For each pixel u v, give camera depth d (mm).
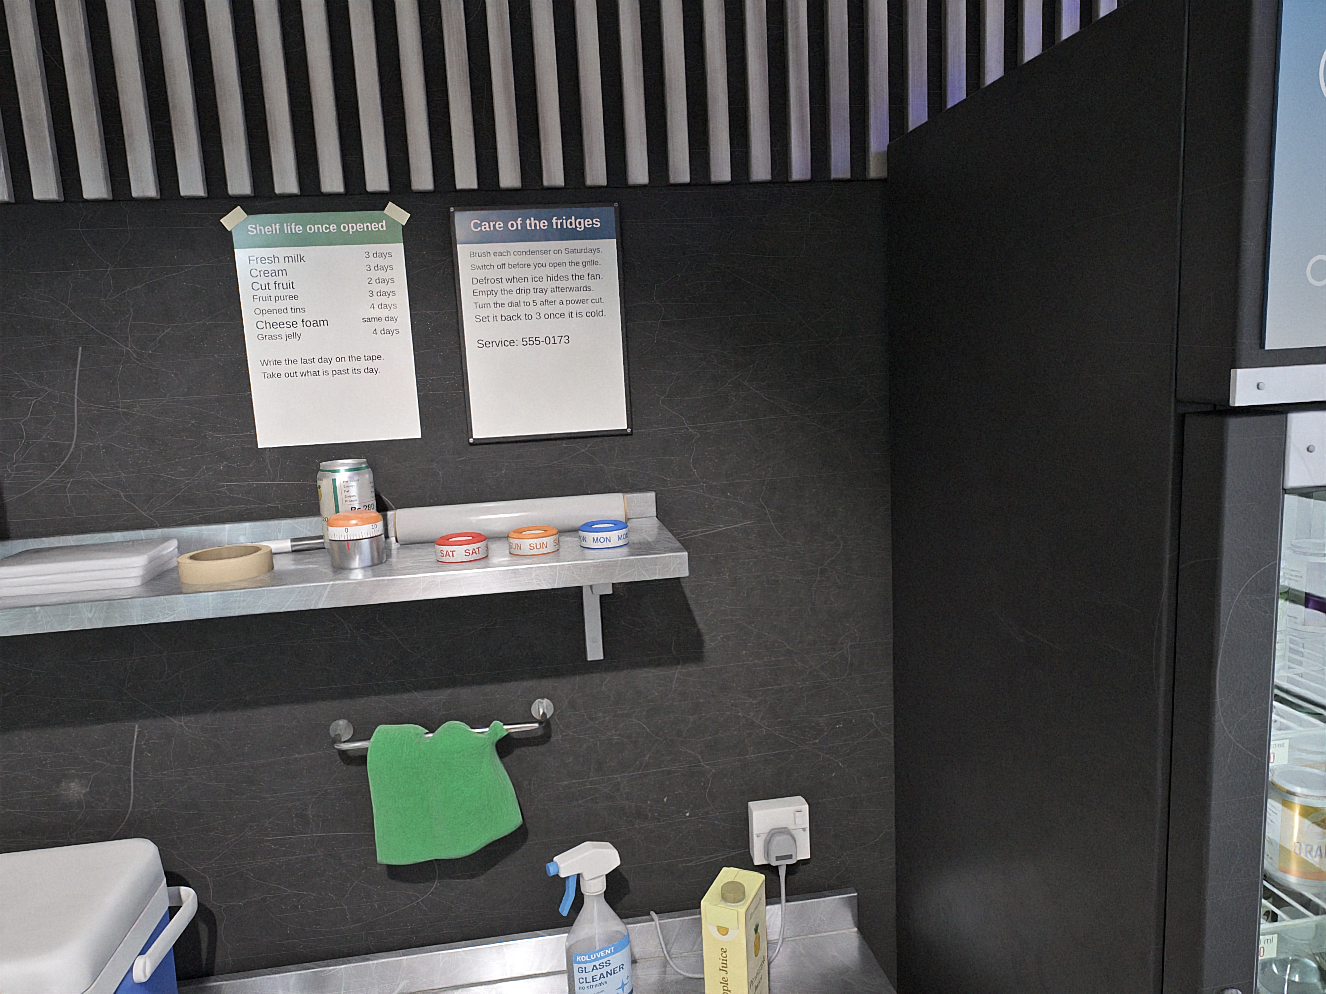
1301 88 636
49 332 1157
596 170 1205
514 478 1271
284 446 1219
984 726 1085
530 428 1255
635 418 1283
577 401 1260
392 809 1226
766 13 1225
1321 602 1102
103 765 1246
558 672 1321
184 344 1182
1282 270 654
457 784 1226
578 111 1208
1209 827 733
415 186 1175
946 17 1245
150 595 977
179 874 1283
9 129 1114
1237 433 684
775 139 1251
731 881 1191
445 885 1344
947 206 1079
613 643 1327
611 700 1340
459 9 1152
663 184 1238
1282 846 953
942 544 1159
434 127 1185
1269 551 703
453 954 1330
